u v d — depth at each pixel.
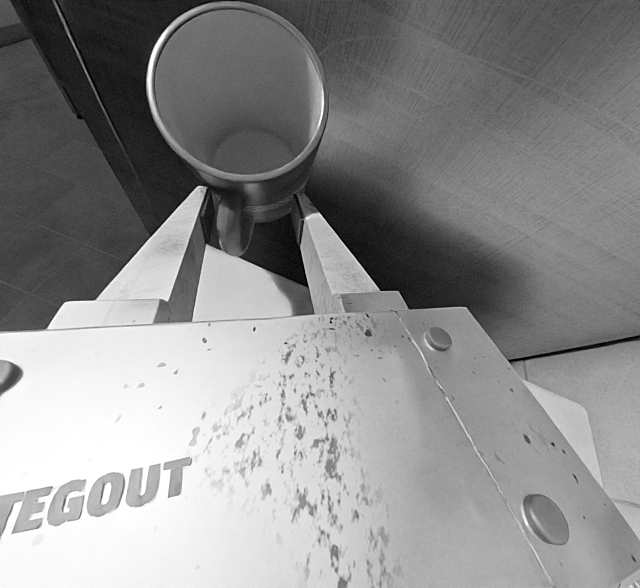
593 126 0.175
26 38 1.643
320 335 0.050
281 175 0.104
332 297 0.077
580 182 0.208
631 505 0.288
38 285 0.945
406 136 0.227
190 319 0.090
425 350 0.052
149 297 0.068
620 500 0.299
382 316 0.057
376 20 0.168
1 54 1.511
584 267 0.277
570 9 0.134
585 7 0.131
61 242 1.046
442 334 0.054
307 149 0.104
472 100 0.188
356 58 0.190
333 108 0.227
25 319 0.880
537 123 0.186
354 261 0.098
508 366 0.053
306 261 0.120
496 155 0.215
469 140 0.212
